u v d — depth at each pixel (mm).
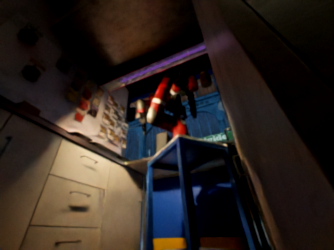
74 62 1798
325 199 55
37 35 1456
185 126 1254
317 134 56
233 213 1239
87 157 1127
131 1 1464
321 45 74
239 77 136
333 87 63
